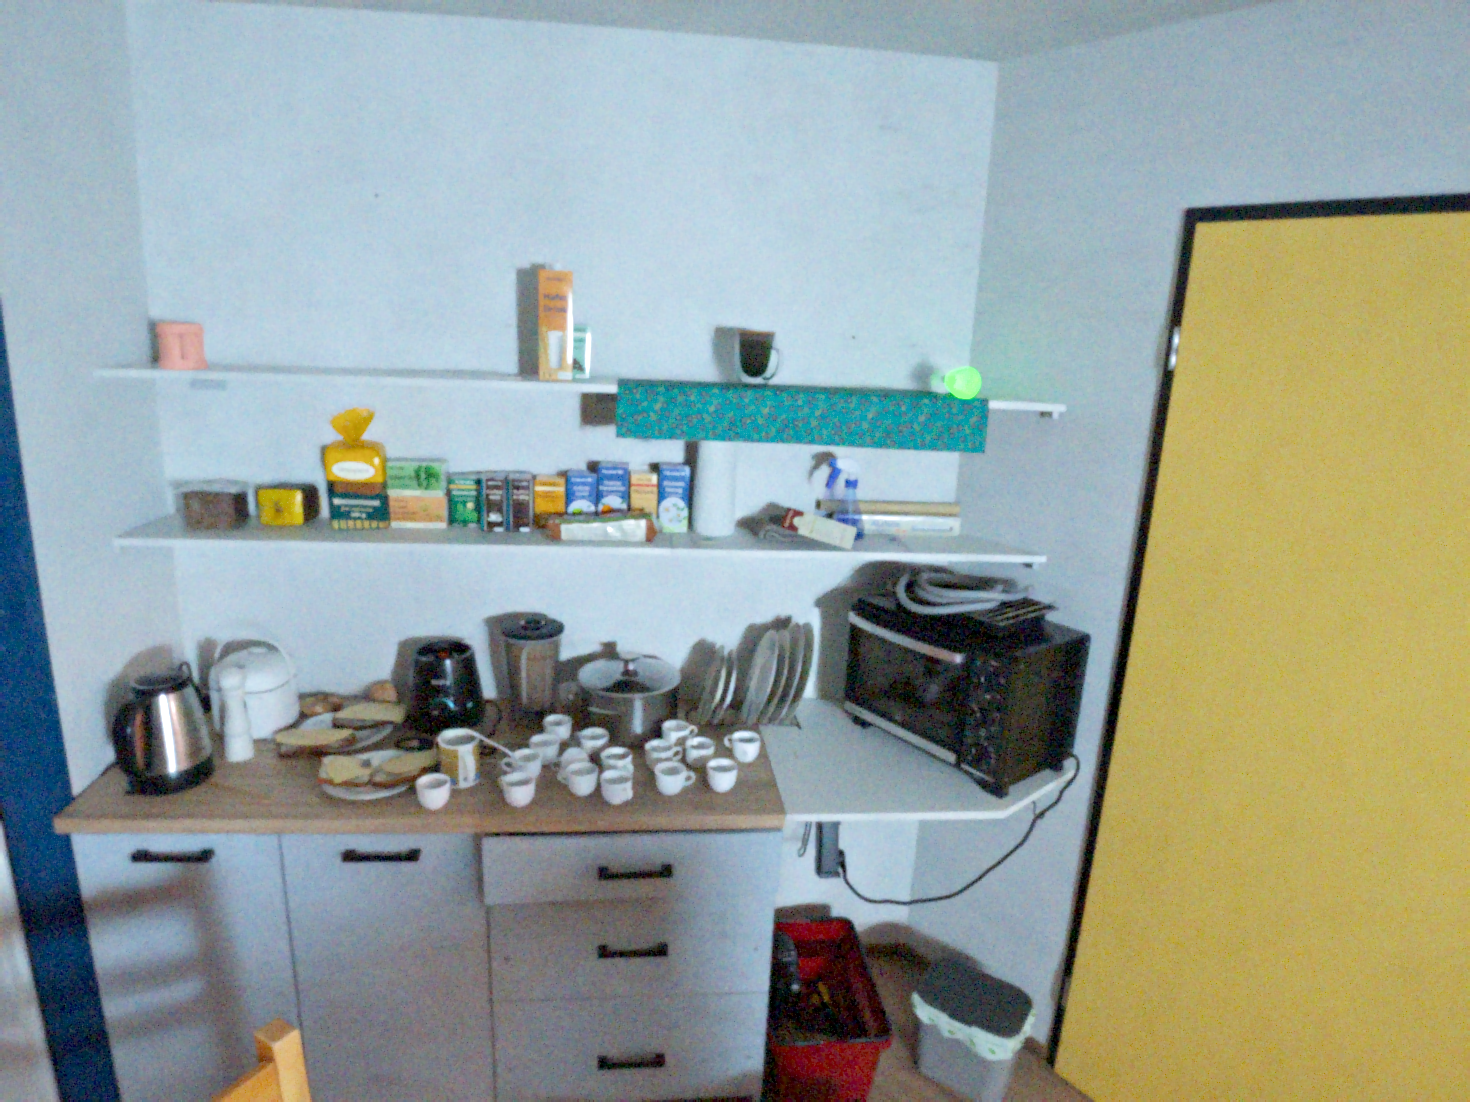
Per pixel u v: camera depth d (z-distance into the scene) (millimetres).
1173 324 1750
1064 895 2112
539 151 1944
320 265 1952
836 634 2307
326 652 2170
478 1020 1857
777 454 2173
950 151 2040
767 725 2136
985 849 2293
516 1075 1903
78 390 1686
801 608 2279
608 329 2056
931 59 1986
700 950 1873
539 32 1885
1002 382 2098
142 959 1738
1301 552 1592
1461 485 1386
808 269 2072
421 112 1898
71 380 1663
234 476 2042
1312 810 1621
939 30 1815
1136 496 1862
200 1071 1817
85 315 1700
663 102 1947
